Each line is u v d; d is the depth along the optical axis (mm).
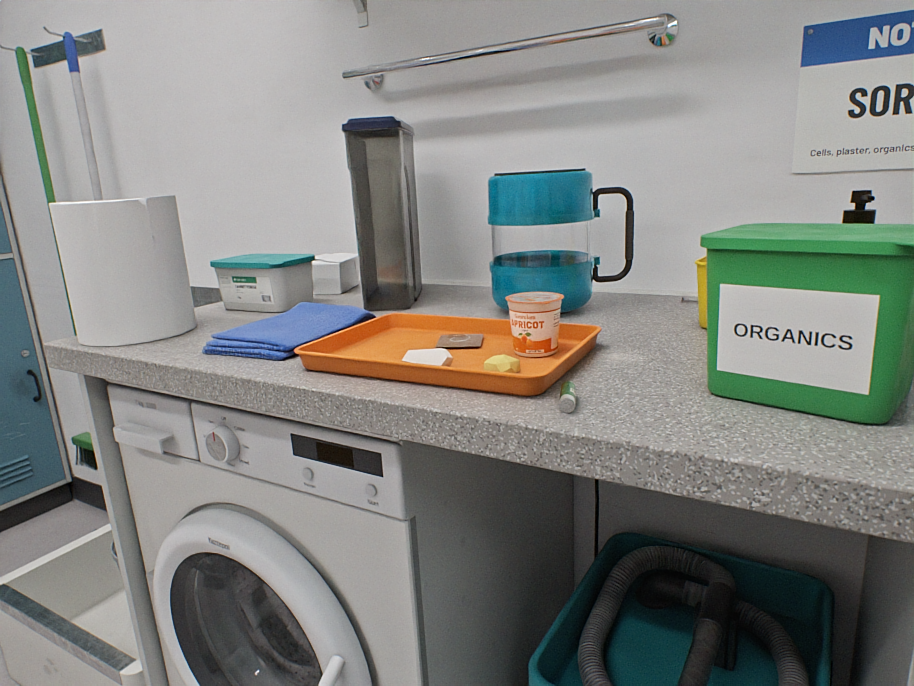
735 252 550
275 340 821
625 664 958
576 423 555
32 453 2276
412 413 624
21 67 1791
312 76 1361
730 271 557
